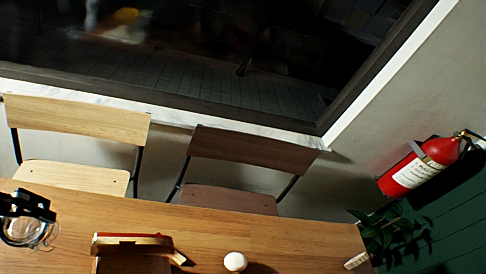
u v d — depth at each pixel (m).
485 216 1.027
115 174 1.078
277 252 0.695
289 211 1.611
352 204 1.572
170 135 1.082
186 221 0.694
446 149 1.010
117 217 0.644
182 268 0.591
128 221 0.645
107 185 1.025
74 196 0.652
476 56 0.815
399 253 1.375
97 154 1.162
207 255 0.635
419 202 1.363
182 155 1.180
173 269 0.584
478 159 1.127
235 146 1.032
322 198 1.502
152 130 1.058
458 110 1.006
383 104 0.979
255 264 0.650
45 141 1.089
